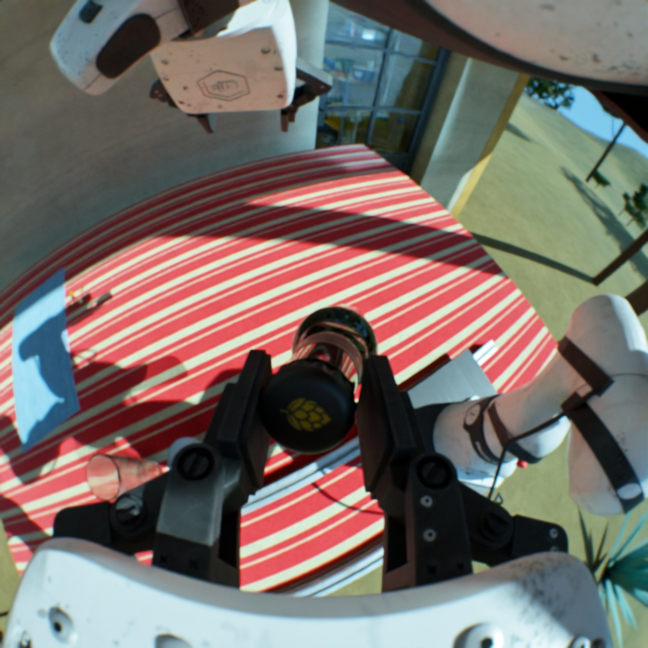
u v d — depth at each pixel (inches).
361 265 26.45
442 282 26.68
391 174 36.46
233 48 3.39
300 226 28.37
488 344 22.28
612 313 6.38
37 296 20.78
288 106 6.95
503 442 10.59
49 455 13.68
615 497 3.56
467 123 46.27
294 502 16.13
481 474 16.11
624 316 5.91
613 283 95.73
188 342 20.88
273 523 15.21
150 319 21.44
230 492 2.06
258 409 2.69
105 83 2.03
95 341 19.66
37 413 15.01
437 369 21.93
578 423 6.14
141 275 23.59
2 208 14.64
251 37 3.15
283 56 3.99
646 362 4.66
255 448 2.51
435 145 50.62
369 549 14.72
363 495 16.74
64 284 22.12
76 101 13.21
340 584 12.41
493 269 28.97
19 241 20.17
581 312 8.07
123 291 22.50
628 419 4.27
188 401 18.63
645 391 4.10
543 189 132.78
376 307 24.25
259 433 2.73
